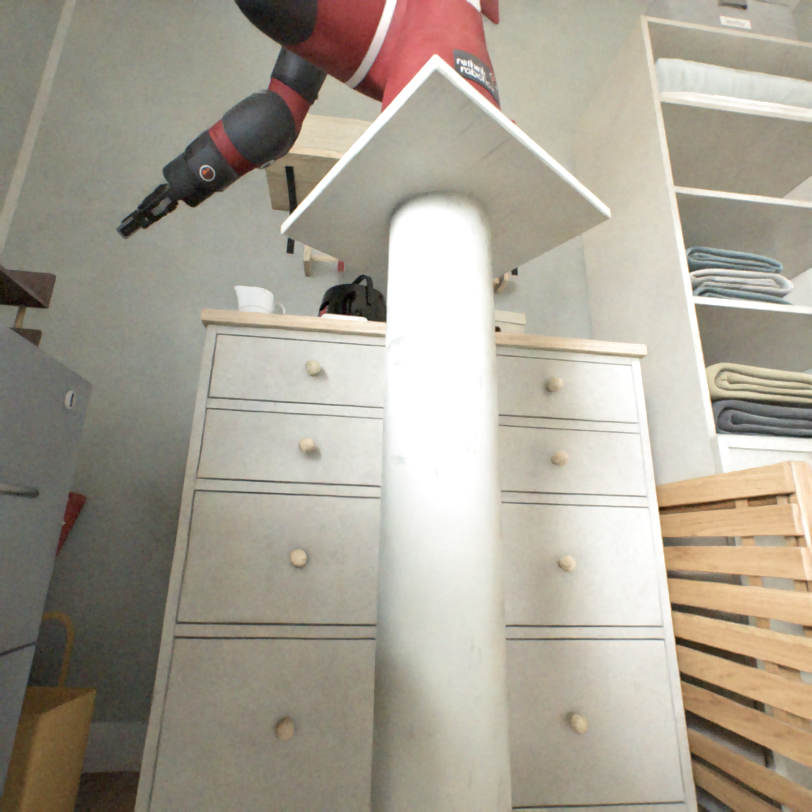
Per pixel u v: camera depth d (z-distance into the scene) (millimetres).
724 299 1101
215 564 759
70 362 1274
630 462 901
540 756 742
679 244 1124
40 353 539
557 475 875
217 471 799
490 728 321
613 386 942
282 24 542
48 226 1374
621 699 781
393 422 394
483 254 432
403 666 331
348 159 403
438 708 316
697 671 840
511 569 817
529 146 385
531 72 1799
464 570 342
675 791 753
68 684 1073
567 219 467
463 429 372
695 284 1170
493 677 333
